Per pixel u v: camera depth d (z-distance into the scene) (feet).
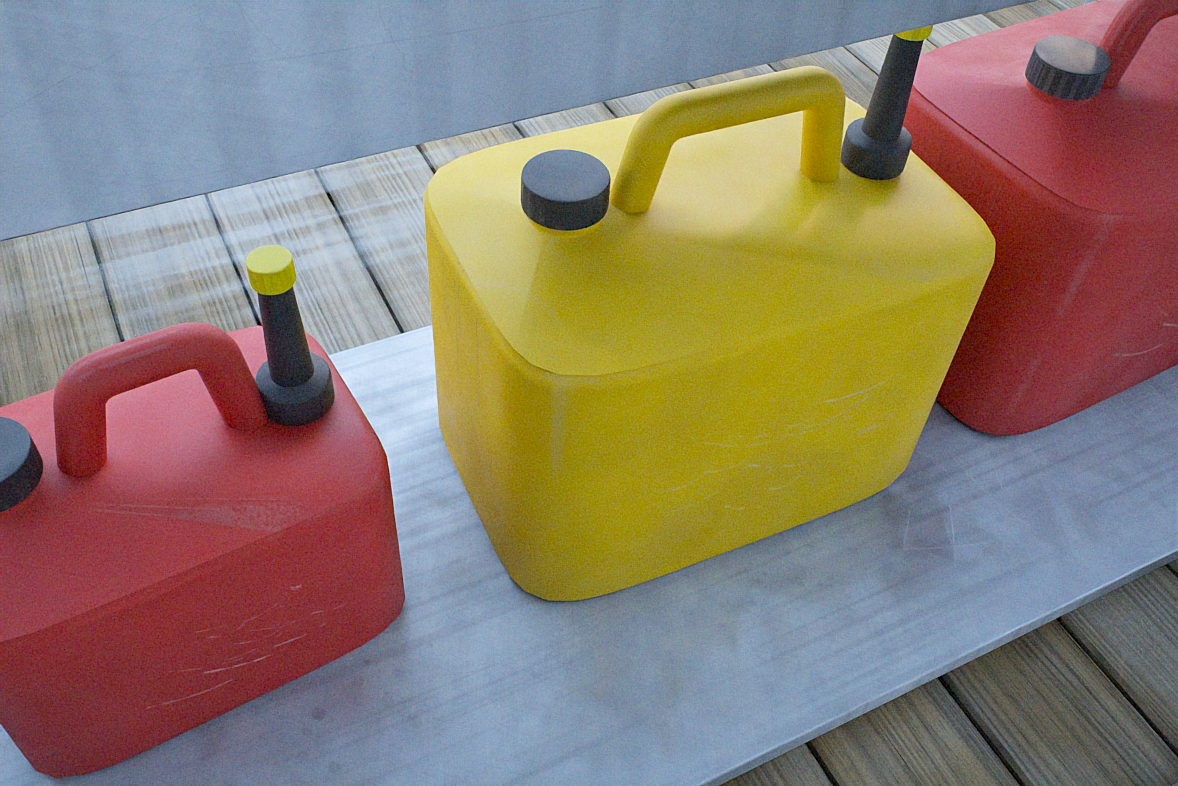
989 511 2.955
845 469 2.757
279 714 2.450
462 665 2.557
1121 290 2.766
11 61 0.594
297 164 0.721
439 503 2.874
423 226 4.483
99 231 4.351
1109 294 2.758
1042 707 3.144
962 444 3.116
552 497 2.360
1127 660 3.263
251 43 0.650
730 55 0.830
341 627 2.456
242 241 4.351
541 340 2.135
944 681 3.204
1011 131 2.709
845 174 2.564
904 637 2.672
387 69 0.703
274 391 2.241
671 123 2.203
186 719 2.361
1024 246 2.716
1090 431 3.177
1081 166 2.614
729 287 2.251
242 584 2.158
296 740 2.410
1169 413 3.244
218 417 2.268
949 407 3.165
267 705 2.463
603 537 2.499
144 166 0.672
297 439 2.263
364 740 2.419
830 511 2.888
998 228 2.767
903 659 2.630
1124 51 2.724
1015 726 3.099
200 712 2.372
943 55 2.984
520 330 2.155
